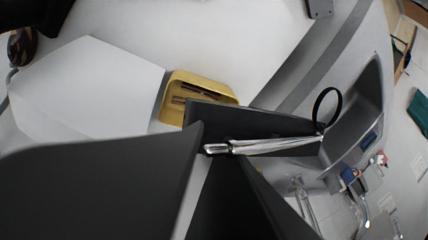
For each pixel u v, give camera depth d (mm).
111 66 162
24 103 60
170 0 176
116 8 166
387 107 324
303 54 275
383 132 474
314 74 235
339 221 542
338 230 468
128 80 164
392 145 840
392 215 463
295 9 193
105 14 167
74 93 102
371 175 787
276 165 377
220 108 87
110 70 156
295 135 102
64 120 82
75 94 103
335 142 518
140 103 150
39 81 78
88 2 145
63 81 100
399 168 647
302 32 220
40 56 165
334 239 397
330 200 672
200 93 267
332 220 515
